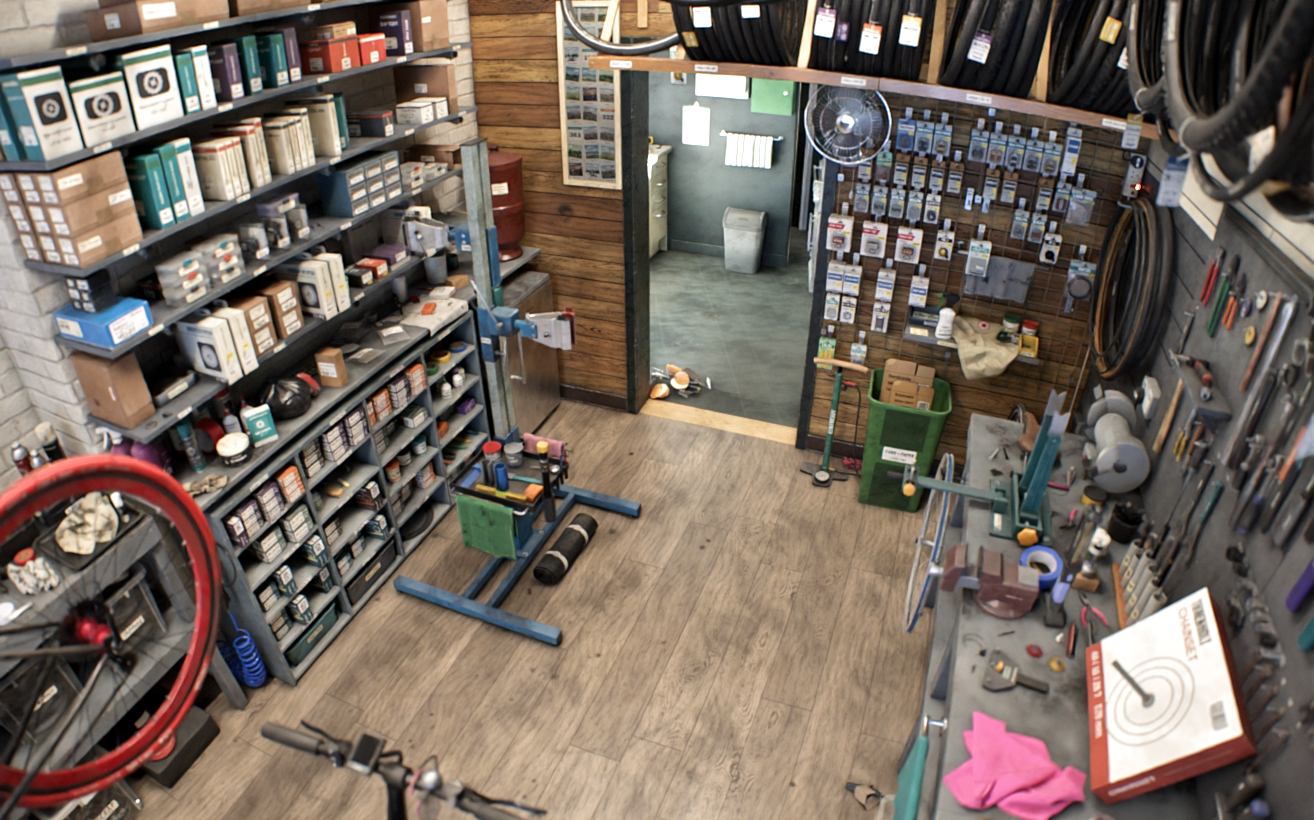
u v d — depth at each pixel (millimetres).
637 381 4110
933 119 2851
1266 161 848
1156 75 1736
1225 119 878
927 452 3277
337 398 2602
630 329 3928
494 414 2832
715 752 2451
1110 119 2148
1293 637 1087
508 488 2705
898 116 2899
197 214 1874
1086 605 1769
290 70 2053
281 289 2267
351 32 2246
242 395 2333
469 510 2651
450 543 3327
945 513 2208
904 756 2291
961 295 3172
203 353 2059
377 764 1203
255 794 2216
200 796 2180
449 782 1163
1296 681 1044
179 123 1728
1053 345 3152
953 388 3455
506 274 3552
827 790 2312
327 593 2768
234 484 2194
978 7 1988
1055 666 1604
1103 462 2085
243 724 2452
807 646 2843
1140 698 1345
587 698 2642
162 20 1598
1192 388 1639
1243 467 1388
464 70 3399
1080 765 1381
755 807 2269
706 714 2585
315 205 2679
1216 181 1839
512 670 2742
